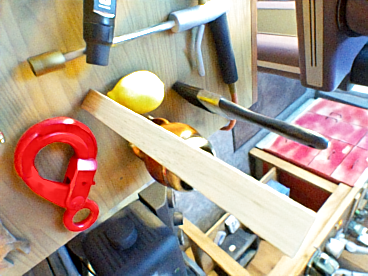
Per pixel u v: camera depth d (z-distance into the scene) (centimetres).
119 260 58.9
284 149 236.8
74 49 27.9
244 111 30.8
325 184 203.1
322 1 43.6
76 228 34.3
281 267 157.2
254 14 45.2
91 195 36.4
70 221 33.2
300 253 161.6
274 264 219.2
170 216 76.1
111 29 25.4
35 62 24.1
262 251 229.9
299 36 52.0
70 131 28.9
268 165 245.0
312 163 217.3
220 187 16.0
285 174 241.8
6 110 25.8
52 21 25.6
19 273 33.4
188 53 38.6
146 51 33.8
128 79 30.3
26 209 30.9
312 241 166.0
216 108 33.4
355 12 41.9
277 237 13.1
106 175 36.8
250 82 51.9
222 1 36.4
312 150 229.1
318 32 48.3
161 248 60.3
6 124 26.2
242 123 222.7
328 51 50.0
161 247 60.5
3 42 23.7
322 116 263.9
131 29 31.3
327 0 43.1
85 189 32.0
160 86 31.5
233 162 238.1
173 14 32.6
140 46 32.9
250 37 46.8
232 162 236.9
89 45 25.4
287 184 247.1
